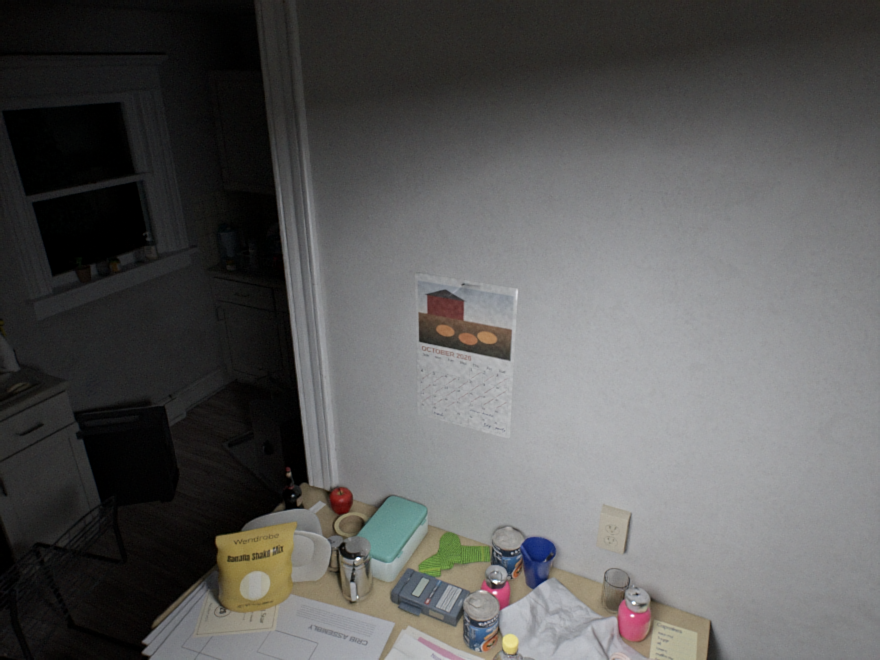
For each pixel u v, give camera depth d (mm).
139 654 2516
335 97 1496
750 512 1434
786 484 1371
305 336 1819
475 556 1782
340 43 1438
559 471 1625
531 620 1536
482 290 1518
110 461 3191
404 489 1903
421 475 1849
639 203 1282
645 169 1252
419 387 1719
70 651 2528
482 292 1520
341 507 1911
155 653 1475
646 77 1188
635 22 1162
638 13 1154
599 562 1681
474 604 1497
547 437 1601
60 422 2758
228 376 4562
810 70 1074
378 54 1407
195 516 3264
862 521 1329
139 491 3300
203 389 4329
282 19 1457
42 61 2946
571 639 1499
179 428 4027
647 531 1576
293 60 1483
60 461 2797
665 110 1196
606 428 1516
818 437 1303
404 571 1734
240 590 1547
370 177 1538
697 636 1542
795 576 1445
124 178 3557
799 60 1075
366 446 1905
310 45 1473
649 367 1408
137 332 3770
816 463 1325
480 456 1722
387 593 1664
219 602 1612
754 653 1575
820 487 1341
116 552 3029
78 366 3455
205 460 3712
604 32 1191
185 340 4126
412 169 1479
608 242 1341
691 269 1286
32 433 2650
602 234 1340
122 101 3513
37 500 2730
